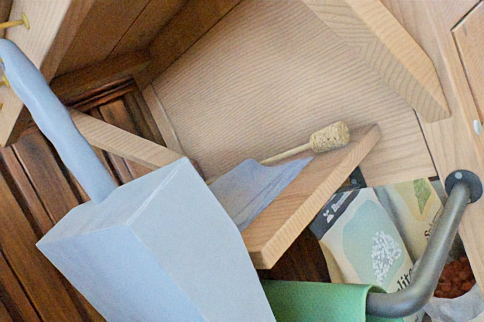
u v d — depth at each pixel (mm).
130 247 186
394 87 303
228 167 583
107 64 540
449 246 282
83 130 508
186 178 195
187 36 517
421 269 260
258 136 509
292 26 404
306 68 413
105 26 416
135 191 216
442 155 349
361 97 383
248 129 517
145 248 174
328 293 286
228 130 546
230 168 580
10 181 550
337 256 601
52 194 574
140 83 647
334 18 246
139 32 503
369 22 250
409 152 372
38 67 288
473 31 391
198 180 200
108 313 348
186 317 205
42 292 542
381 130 383
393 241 663
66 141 262
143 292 226
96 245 222
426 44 319
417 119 354
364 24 247
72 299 569
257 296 214
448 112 324
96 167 273
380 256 632
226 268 202
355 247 614
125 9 401
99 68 530
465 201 322
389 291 629
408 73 285
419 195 765
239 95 501
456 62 332
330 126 368
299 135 459
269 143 500
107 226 191
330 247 600
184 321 212
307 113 437
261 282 356
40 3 240
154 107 650
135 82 699
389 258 648
